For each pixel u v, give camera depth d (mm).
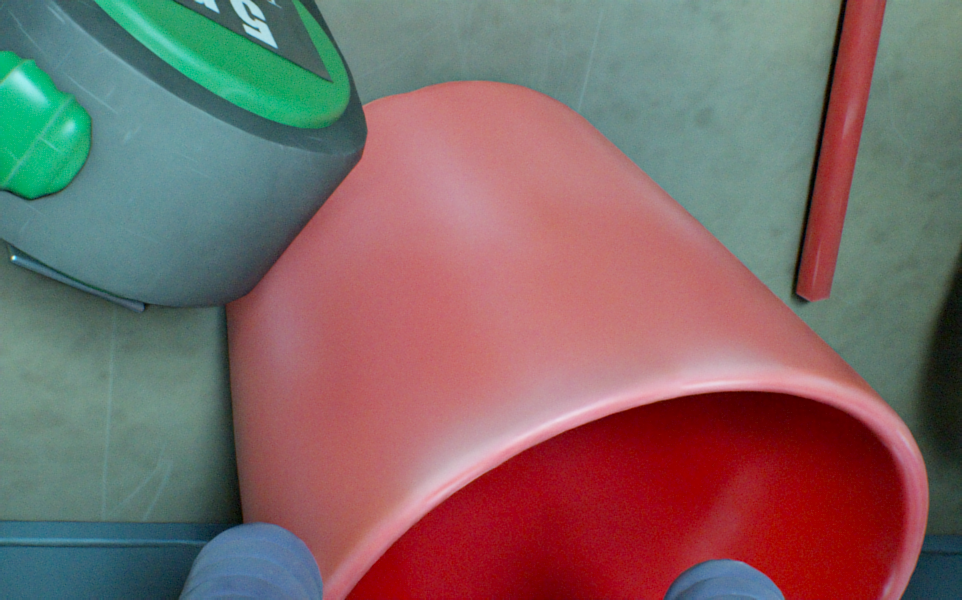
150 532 402
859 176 407
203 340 378
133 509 401
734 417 360
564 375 281
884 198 414
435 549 377
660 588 366
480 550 379
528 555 378
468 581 374
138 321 370
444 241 311
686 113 381
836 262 422
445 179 324
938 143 409
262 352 327
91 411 380
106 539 396
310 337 315
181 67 264
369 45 346
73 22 255
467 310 297
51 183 259
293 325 320
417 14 345
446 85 351
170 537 402
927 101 400
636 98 374
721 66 376
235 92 267
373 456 287
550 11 354
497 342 290
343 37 343
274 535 250
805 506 346
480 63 357
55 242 267
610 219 315
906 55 390
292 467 303
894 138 404
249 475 321
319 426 301
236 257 283
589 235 309
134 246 270
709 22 368
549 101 357
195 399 387
